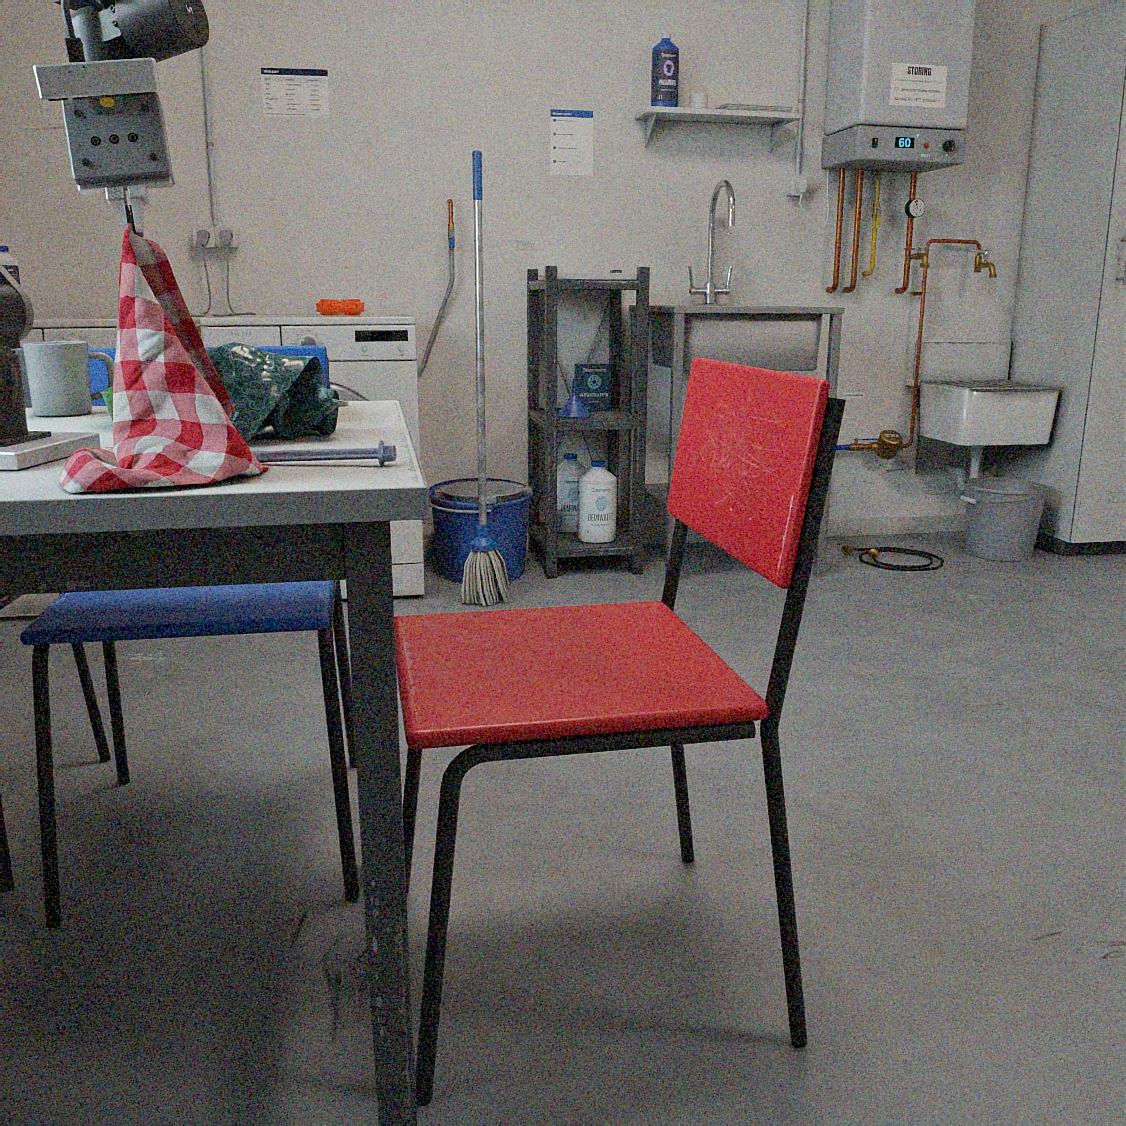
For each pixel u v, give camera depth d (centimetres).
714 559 360.2
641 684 119.1
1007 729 217.7
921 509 400.9
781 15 343.7
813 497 108.3
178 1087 117.2
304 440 110.1
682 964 140.4
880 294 375.4
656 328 341.0
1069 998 132.7
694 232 356.8
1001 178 373.0
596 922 150.0
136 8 81.0
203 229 322.6
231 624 141.7
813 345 321.8
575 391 332.7
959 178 370.0
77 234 319.9
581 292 354.7
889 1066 121.1
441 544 331.1
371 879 94.8
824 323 374.2
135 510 79.4
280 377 106.7
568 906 154.0
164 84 313.9
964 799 187.0
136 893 156.2
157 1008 130.6
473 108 332.9
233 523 81.1
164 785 191.4
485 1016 129.9
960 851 169.2
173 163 320.1
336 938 145.8
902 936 146.4
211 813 181.1
